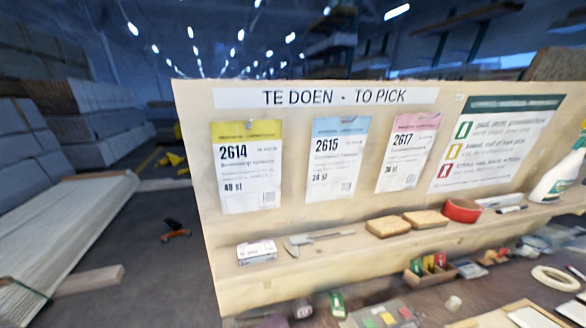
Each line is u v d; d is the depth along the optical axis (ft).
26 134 11.710
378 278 2.720
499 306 2.337
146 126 27.536
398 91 1.502
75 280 5.972
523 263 2.925
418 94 1.557
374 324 1.926
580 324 2.102
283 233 1.899
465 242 2.902
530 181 2.566
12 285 4.918
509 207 2.347
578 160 2.177
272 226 1.823
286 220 1.831
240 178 1.425
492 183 2.371
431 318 2.222
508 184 2.471
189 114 1.225
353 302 2.407
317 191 1.656
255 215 1.715
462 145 1.943
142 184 12.698
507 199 2.357
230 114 1.284
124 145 20.129
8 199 10.064
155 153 21.316
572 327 2.116
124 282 6.269
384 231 1.814
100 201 8.996
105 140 16.900
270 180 1.495
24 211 8.076
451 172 2.091
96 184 10.548
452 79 20.689
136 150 22.715
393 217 2.021
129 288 6.066
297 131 1.452
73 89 13.913
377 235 1.862
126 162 18.381
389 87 1.469
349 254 1.634
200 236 8.317
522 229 3.178
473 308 2.319
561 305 2.337
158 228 8.876
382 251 1.733
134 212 10.171
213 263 1.855
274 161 1.430
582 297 2.362
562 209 2.247
